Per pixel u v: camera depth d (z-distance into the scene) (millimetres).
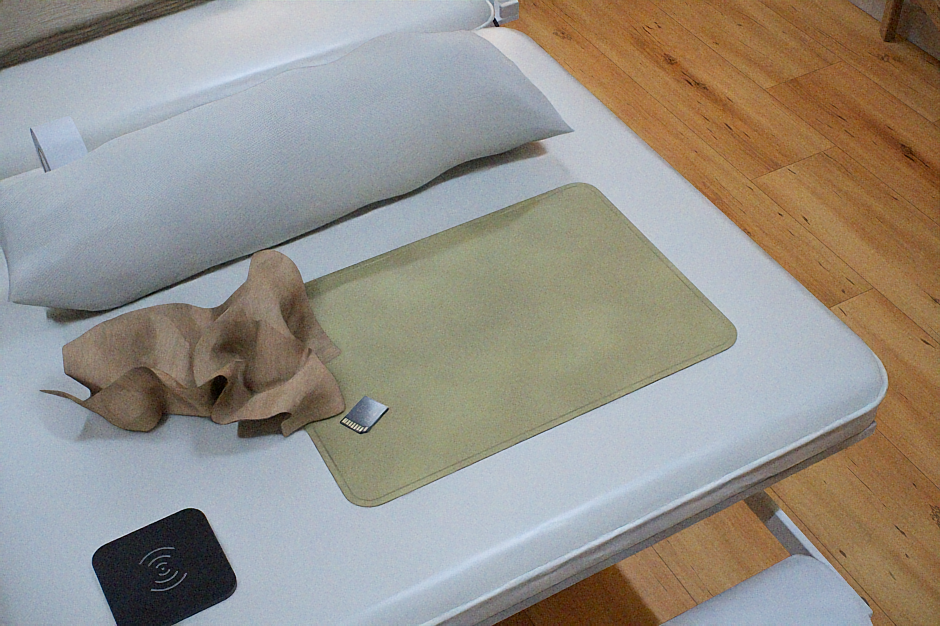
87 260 975
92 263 978
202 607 821
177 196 992
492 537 863
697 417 935
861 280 1929
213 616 822
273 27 1353
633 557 1575
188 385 965
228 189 1005
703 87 2321
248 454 919
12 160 1211
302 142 1022
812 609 962
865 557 1564
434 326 1008
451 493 889
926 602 1514
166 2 1371
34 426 947
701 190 2101
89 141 1236
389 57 1062
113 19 1347
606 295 1028
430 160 1087
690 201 1120
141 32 1353
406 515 876
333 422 937
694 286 1032
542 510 879
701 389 953
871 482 1648
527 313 1015
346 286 1046
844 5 2514
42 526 880
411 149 1067
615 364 971
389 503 884
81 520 882
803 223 2031
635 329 998
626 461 907
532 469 902
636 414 937
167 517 872
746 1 2538
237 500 889
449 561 851
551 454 912
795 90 2304
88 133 1237
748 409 940
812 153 2165
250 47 1326
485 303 1026
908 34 2404
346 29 1348
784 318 1006
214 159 998
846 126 2219
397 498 887
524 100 1104
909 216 2036
